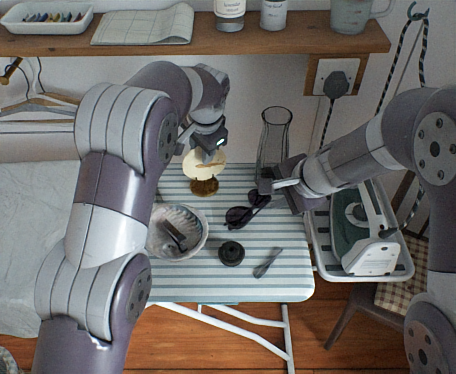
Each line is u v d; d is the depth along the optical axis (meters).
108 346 0.343
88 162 0.344
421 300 0.299
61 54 0.752
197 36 0.765
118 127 0.332
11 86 1.006
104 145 0.340
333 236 0.787
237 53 0.749
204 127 0.668
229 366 1.419
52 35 0.776
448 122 0.238
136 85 0.375
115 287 0.333
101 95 0.346
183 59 0.944
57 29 0.762
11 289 0.722
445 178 0.246
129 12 0.819
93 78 0.986
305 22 0.803
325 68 0.765
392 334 1.493
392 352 1.446
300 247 0.786
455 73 0.973
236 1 0.726
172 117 0.368
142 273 0.358
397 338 1.482
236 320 1.540
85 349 0.332
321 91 0.807
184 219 0.818
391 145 0.326
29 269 0.755
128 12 0.819
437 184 0.255
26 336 0.826
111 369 0.350
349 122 1.097
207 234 0.758
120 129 0.332
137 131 0.328
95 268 0.335
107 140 0.337
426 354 0.277
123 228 0.345
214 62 0.950
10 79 0.989
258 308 1.574
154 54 0.751
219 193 0.892
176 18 0.770
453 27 0.879
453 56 0.936
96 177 0.339
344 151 0.447
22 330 0.804
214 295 0.718
